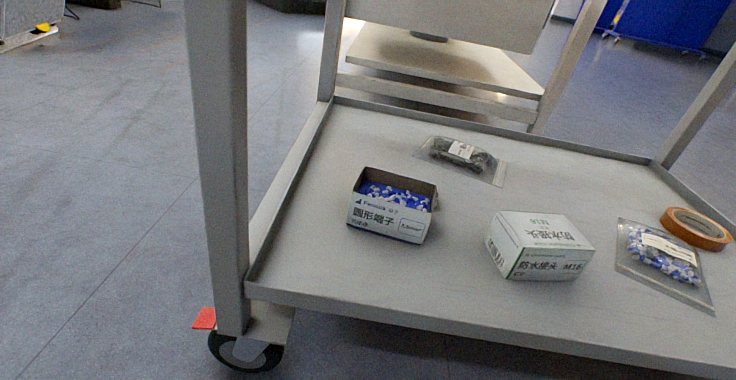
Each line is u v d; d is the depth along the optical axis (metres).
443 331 0.362
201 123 0.251
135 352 0.489
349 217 0.463
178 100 1.174
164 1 2.456
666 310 0.442
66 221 0.661
